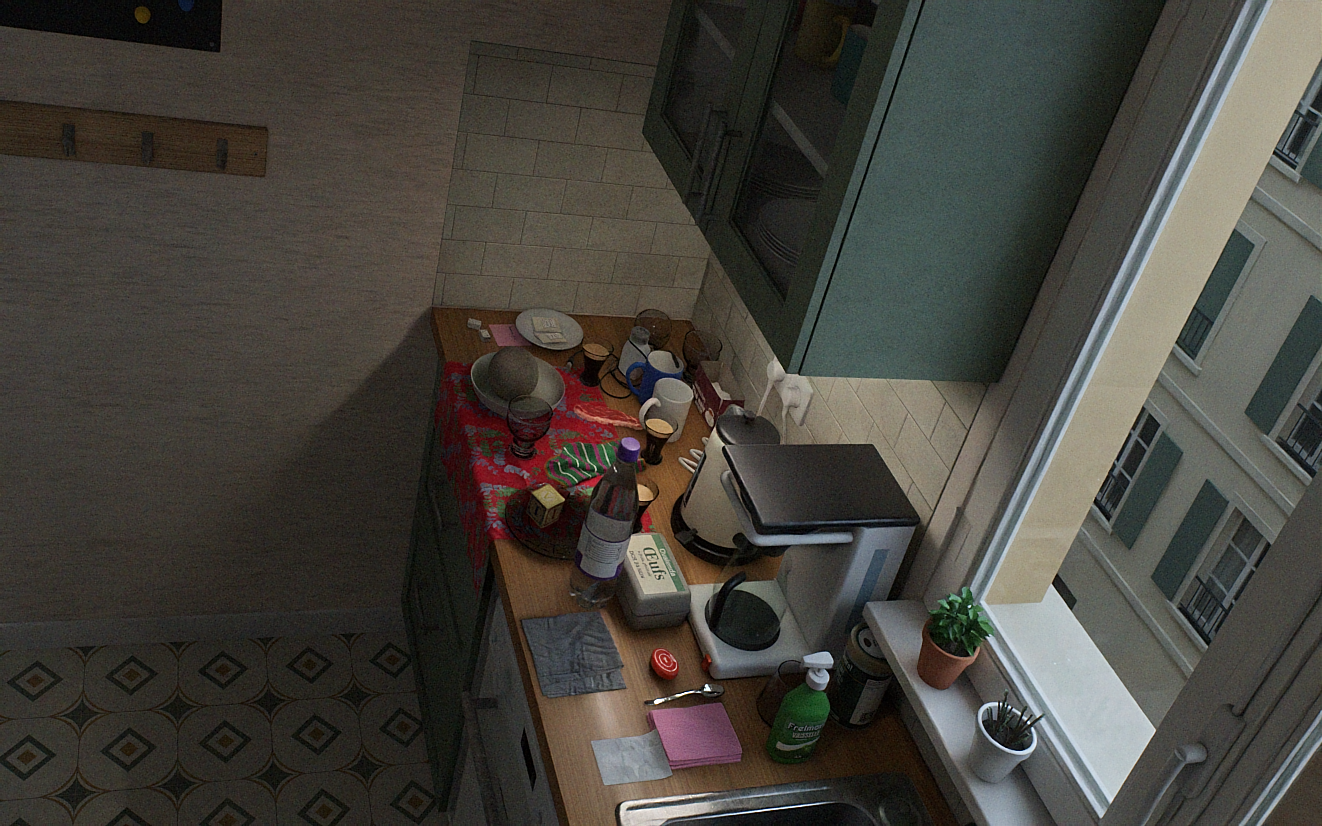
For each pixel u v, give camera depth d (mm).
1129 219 1556
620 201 2624
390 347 2658
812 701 1817
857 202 1538
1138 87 1556
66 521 2652
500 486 2213
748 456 1921
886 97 1467
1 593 2703
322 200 2422
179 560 2801
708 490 2161
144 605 2842
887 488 1941
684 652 2007
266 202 2389
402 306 2610
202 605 2894
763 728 1921
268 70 2249
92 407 2519
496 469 2250
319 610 3013
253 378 2597
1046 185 1617
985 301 1699
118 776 2607
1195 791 1407
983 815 1654
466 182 2489
